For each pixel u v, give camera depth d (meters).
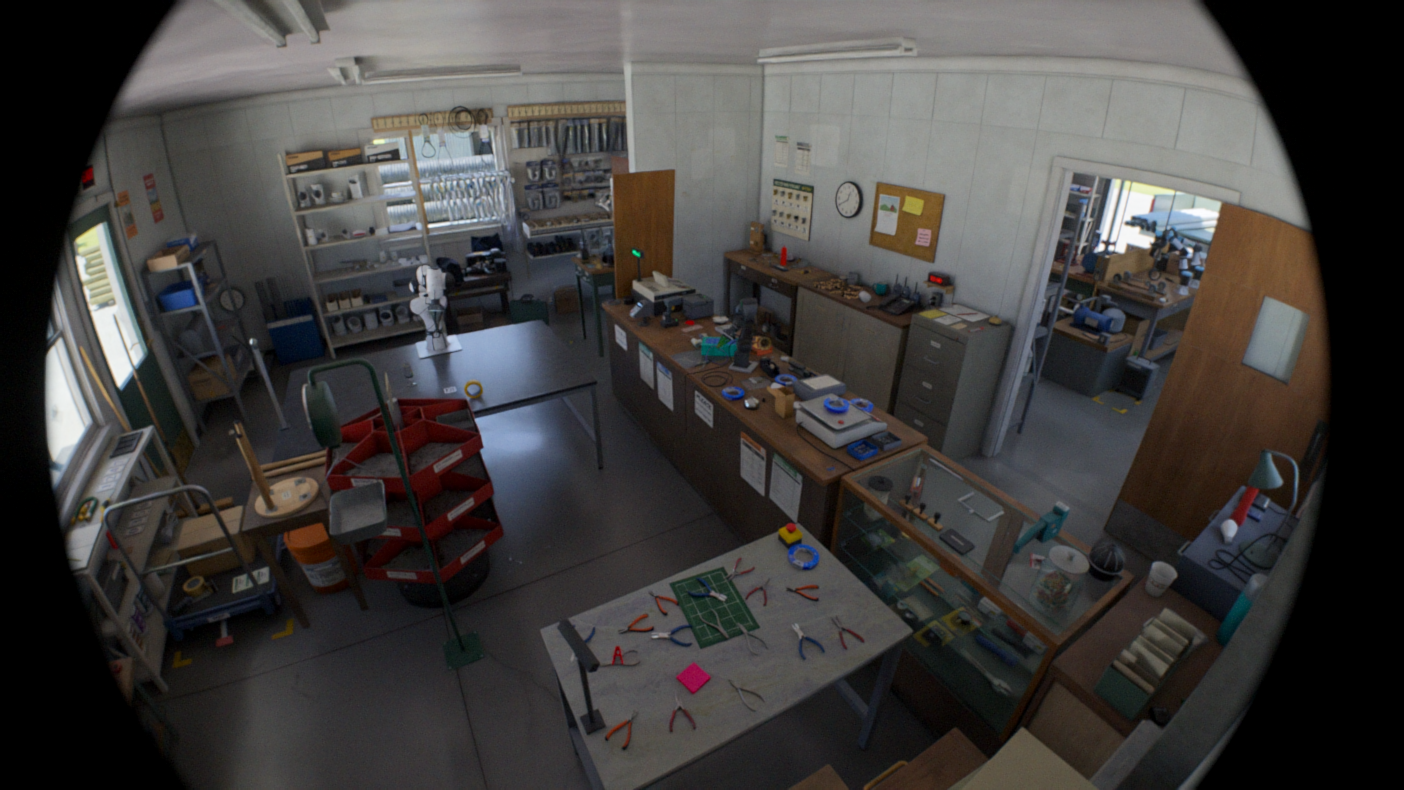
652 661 1.746
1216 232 2.377
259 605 2.610
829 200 4.863
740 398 2.939
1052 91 2.978
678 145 5.085
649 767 1.445
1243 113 2.123
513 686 2.465
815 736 2.248
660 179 4.064
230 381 4.340
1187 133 2.414
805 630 1.843
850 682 2.470
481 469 2.938
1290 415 2.198
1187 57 1.972
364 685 2.430
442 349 4.071
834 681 1.713
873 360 4.267
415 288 3.613
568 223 6.571
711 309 4.022
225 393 4.367
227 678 2.387
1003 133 3.326
